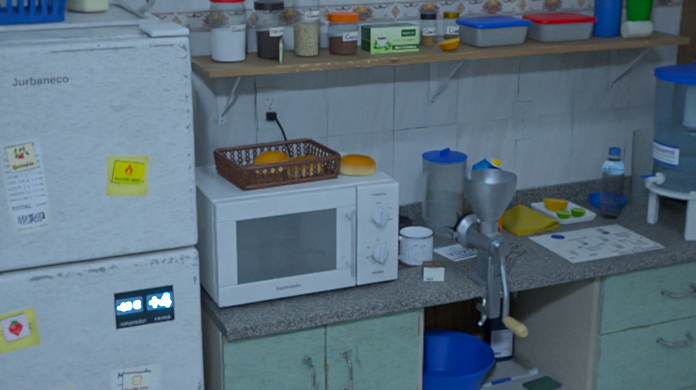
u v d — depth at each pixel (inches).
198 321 80.36
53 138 72.09
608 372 110.72
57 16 80.53
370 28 103.04
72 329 76.36
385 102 111.84
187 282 79.06
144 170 75.32
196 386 81.75
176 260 78.22
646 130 127.35
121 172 74.43
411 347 99.49
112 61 72.31
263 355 93.18
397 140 113.68
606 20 114.29
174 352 80.19
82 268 75.51
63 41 71.91
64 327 76.07
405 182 115.52
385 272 98.33
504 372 117.90
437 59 103.03
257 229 104.34
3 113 70.29
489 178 99.86
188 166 76.61
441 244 110.16
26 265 73.76
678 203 128.69
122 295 77.17
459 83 114.91
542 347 118.22
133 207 75.75
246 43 103.78
